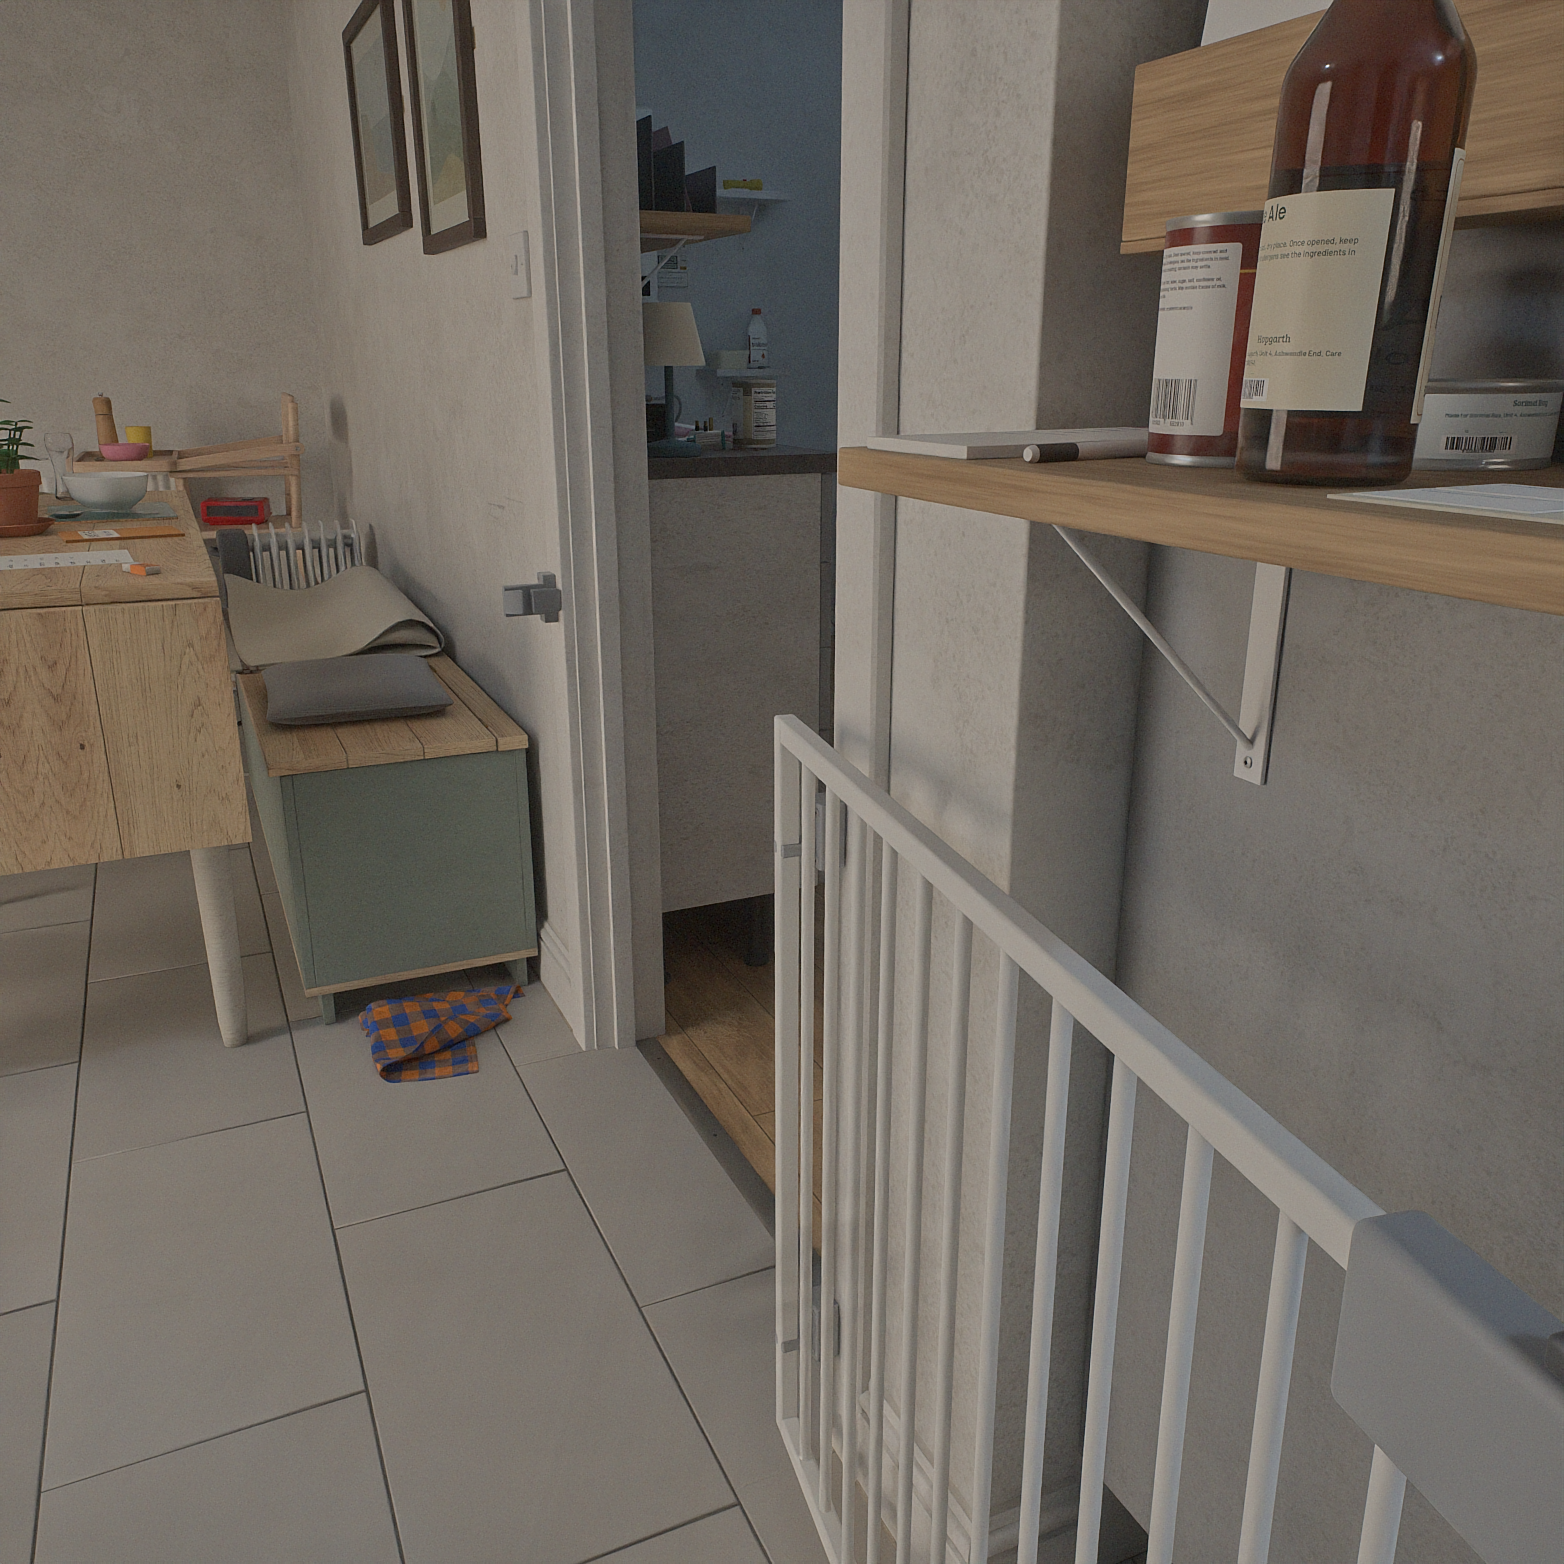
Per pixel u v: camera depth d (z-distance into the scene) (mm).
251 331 4126
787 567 2181
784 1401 1313
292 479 3747
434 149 2287
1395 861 765
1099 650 930
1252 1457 542
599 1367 1461
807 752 1031
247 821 1965
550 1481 1315
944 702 1002
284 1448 1358
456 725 2237
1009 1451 1125
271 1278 1603
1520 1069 710
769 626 2197
